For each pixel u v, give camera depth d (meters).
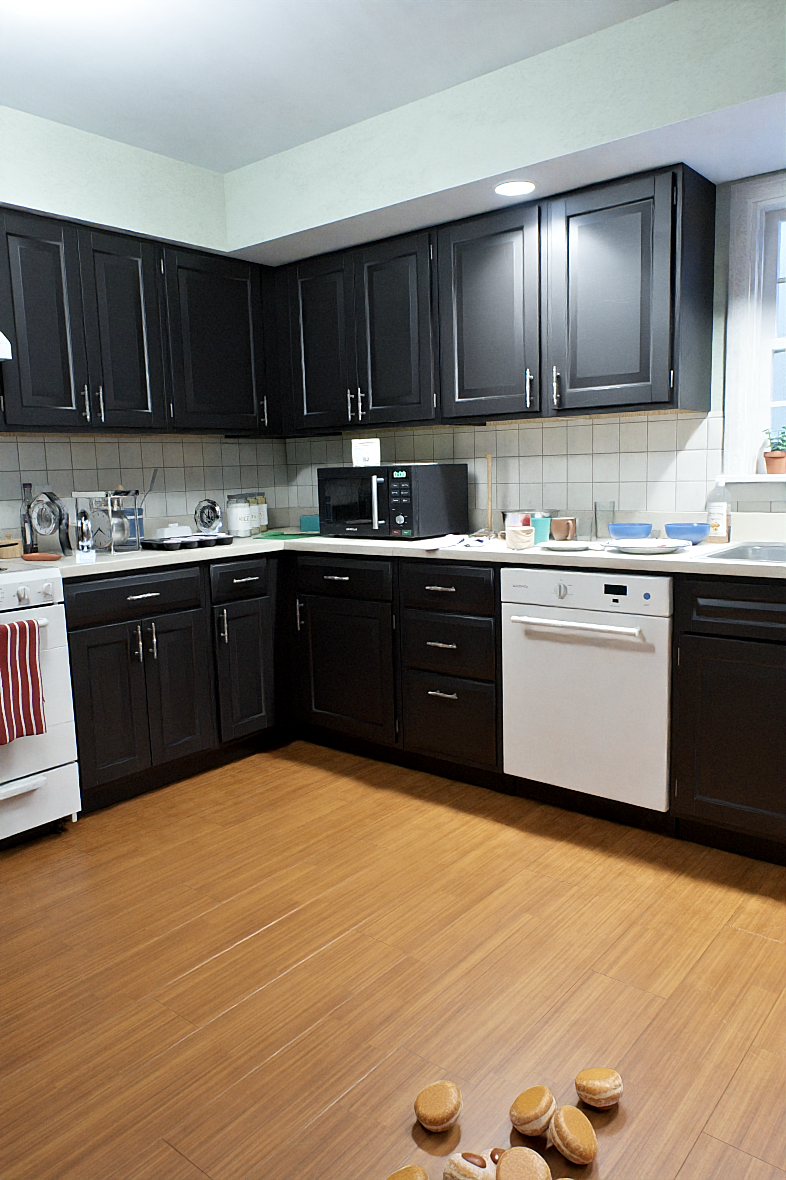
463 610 3.003
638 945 2.099
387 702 3.281
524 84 2.584
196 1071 1.704
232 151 3.242
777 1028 1.780
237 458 4.102
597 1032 1.784
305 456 4.262
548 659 2.798
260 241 3.402
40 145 2.890
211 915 2.302
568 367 2.936
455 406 3.253
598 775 2.734
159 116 2.905
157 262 3.337
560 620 2.750
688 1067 1.674
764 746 2.381
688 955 2.051
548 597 2.761
